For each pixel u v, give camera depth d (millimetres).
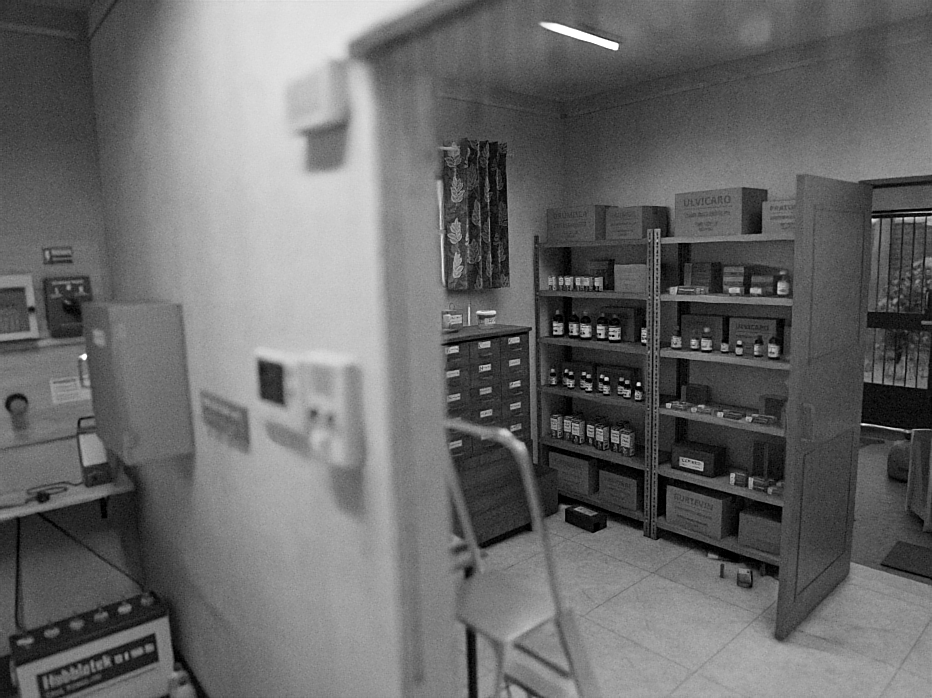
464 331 3691
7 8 2310
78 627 2227
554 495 4241
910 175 2888
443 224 3926
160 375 1895
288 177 1293
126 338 1823
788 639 2769
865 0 2596
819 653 2657
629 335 4035
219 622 2035
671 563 3517
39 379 2486
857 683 2451
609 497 4116
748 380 3614
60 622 2269
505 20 858
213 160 1598
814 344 2663
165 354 1899
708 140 3623
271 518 1578
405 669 1172
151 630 2330
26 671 2062
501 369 3706
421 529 1169
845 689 2422
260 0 1305
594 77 3774
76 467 2616
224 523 1864
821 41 3102
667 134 3815
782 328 3379
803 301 2546
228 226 1568
